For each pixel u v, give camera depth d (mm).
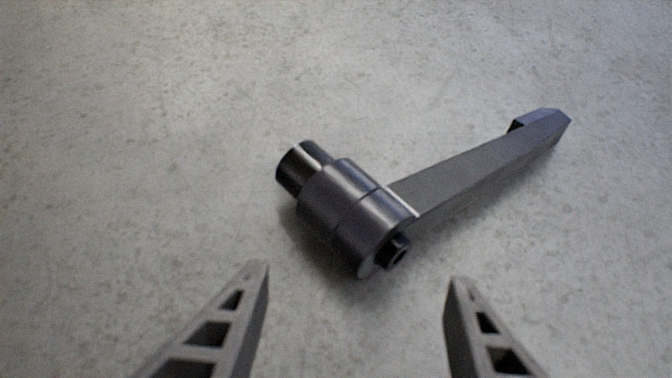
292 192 141
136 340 127
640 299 141
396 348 130
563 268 146
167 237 145
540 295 140
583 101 186
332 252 145
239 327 83
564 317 137
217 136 167
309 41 197
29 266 137
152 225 146
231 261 141
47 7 201
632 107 186
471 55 197
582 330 135
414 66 192
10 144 161
